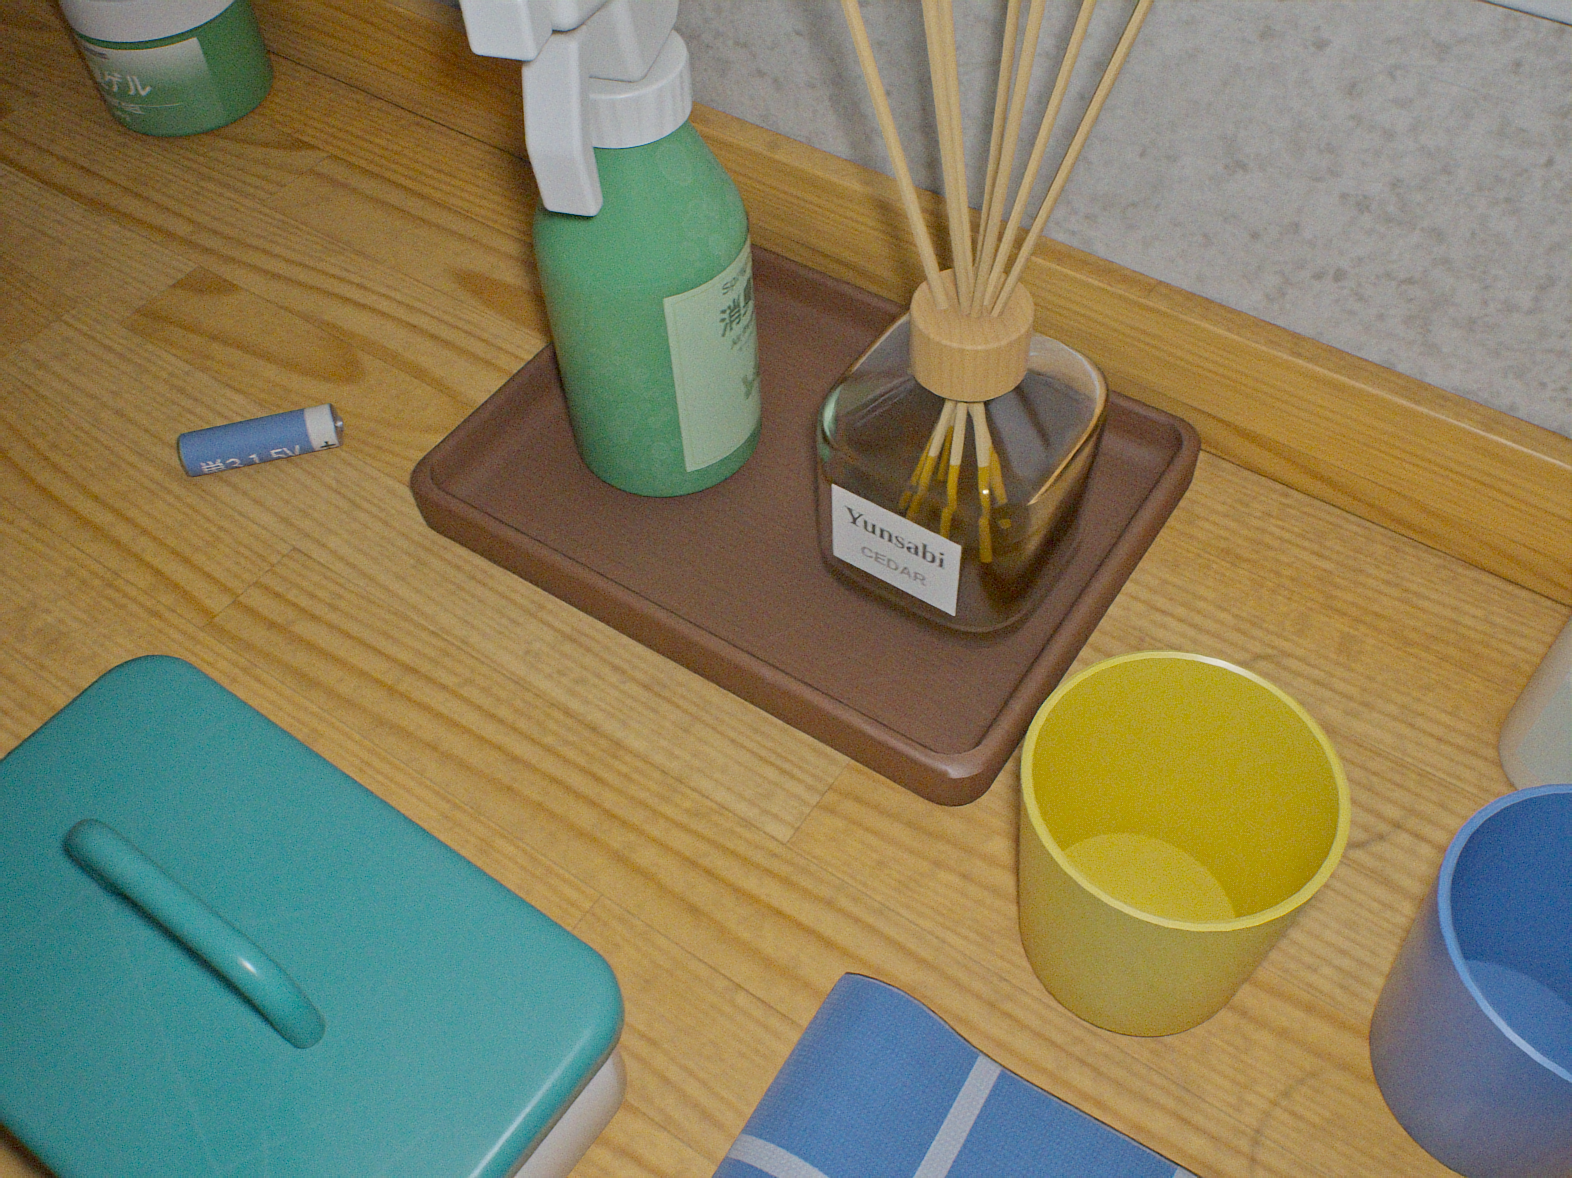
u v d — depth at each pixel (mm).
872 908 371
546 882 378
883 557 399
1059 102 323
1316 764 313
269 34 616
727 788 394
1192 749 346
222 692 351
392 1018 298
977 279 346
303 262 538
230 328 517
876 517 388
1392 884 370
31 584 446
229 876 319
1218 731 337
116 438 484
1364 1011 350
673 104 360
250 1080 291
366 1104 287
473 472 458
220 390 497
